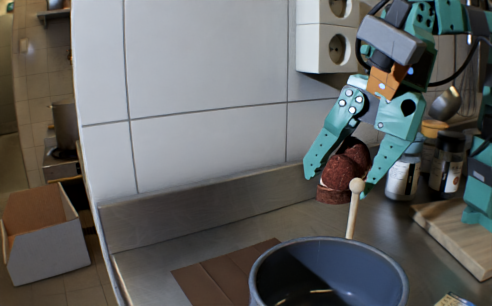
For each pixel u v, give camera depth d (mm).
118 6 288
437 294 258
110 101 309
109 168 325
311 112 453
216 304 265
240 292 281
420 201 450
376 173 260
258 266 213
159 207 347
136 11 299
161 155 353
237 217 407
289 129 439
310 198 470
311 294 253
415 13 218
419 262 310
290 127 439
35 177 2434
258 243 360
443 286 267
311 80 439
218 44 355
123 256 328
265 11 375
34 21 2115
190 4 326
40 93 2309
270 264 230
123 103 317
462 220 353
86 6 271
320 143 282
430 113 600
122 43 300
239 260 329
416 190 449
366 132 529
